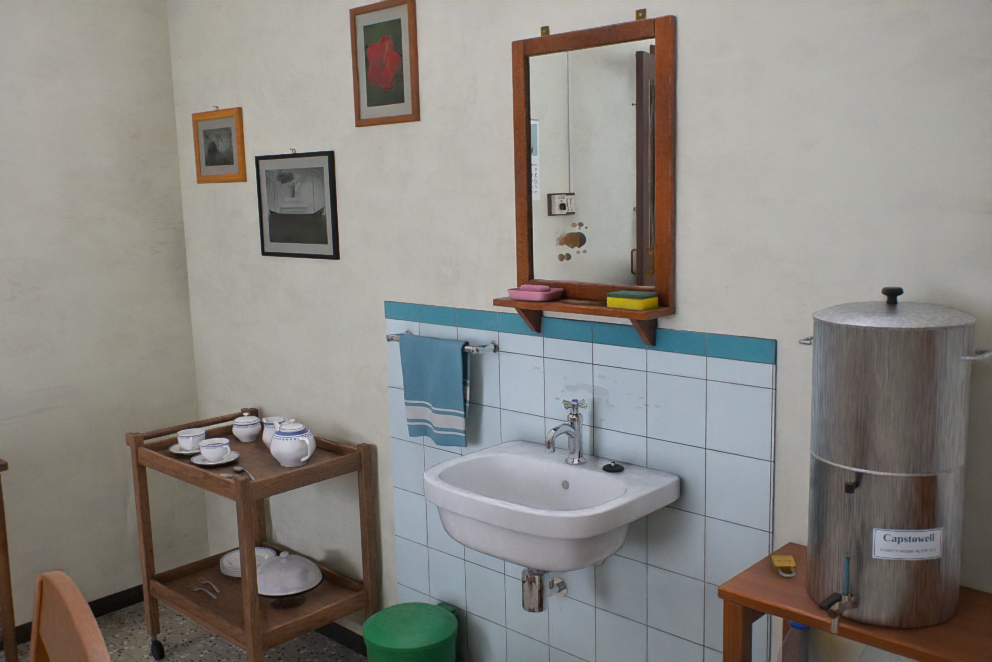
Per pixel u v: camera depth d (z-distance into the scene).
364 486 2.771
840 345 1.498
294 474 2.593
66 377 3.154
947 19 1.569
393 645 2.404
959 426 1.481
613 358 2.135
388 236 2.632
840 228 1.741
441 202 2.467
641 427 2.107
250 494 2.487
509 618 2.487
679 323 2.010
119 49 3.186
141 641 3.115
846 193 1.725
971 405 1.623
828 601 1.462
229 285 3.250
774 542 1.922
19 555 3.094
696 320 1.980
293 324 3.013
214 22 3.098
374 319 2.724
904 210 1.657
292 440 2.710
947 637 1.484
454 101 2.385
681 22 1.912
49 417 3.125
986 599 1.612
